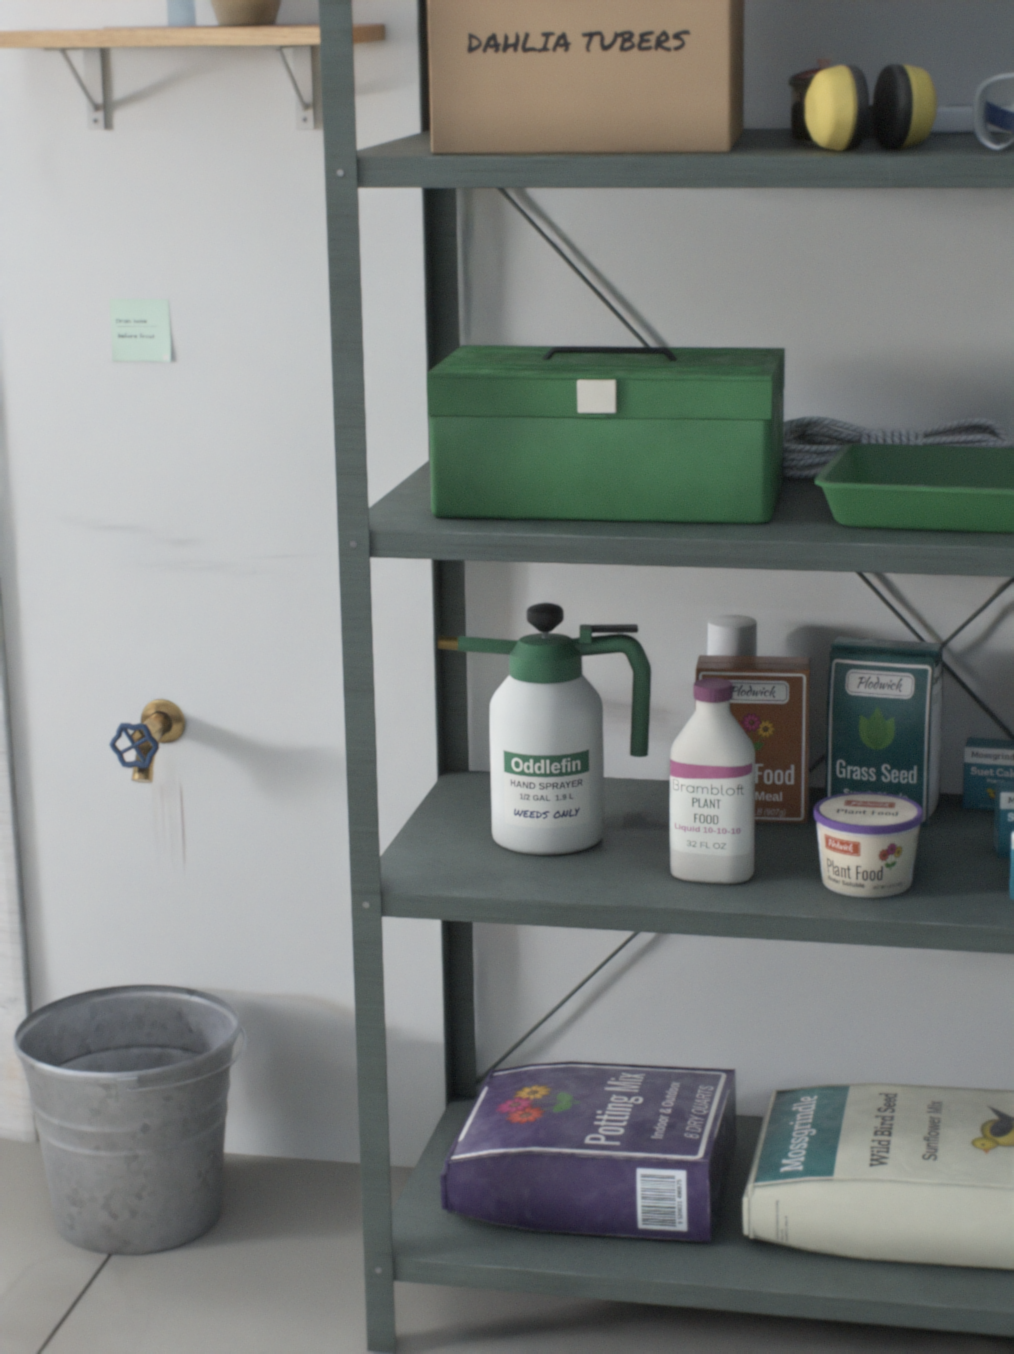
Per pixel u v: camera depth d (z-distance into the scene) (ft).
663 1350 9.467
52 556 10.514
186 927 10.851
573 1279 9.250
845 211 9.487
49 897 10.946
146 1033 10.773
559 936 10.513
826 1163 9.344
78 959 10.999
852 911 8.723
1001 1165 9.240
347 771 8.878
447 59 8.276
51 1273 10.103
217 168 9.929
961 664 9.862
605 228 9.685
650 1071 10.094
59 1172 10.209
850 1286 9.120
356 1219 10.496
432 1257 9.374
